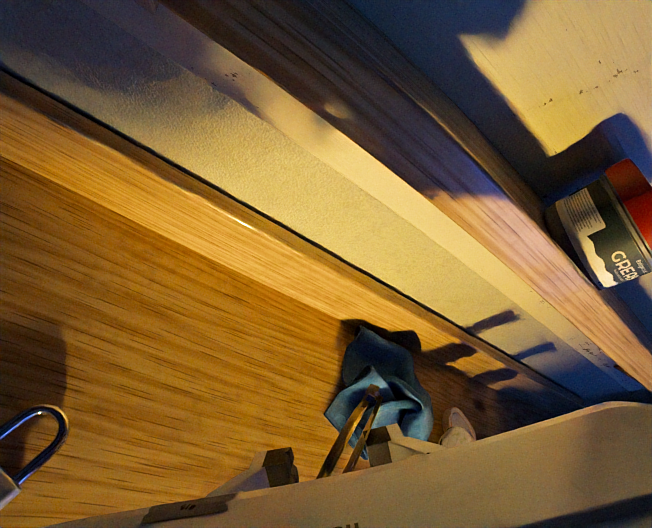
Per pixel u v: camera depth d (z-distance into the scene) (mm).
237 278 359
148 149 273
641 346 237
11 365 212
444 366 515
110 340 259
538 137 216
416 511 74
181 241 328
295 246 329
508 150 226
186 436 264
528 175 240
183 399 275
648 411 88
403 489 84
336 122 121
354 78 108
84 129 240
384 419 387
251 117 246
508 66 183
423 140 124
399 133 123
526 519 64
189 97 236
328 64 105
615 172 192
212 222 304
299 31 98
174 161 282
